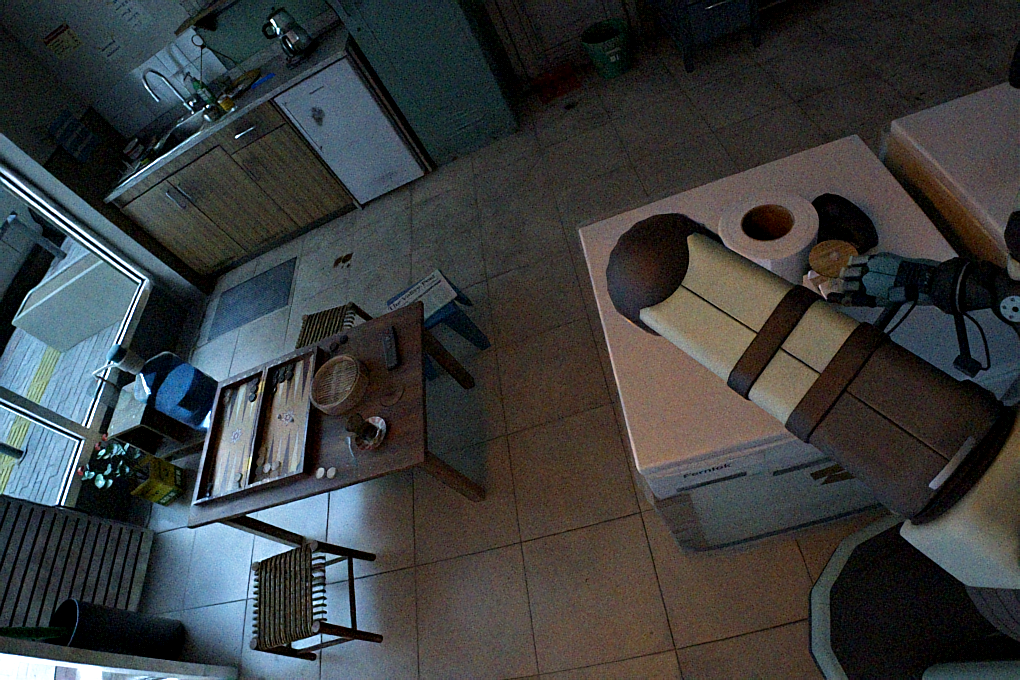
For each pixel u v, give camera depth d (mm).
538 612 1522
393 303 2112
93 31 2481
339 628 1502
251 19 2618
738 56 2571
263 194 2922
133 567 2209
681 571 1432
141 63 2681
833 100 2155
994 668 619
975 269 496
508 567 1633
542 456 1800
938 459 228
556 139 2763
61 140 2499
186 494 2414
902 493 241
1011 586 208
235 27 2635
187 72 2675
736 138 2255
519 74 3065
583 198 2424
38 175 2461
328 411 1591
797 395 281
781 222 833
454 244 2610
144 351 2956
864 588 1040
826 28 2436
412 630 1636
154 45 2618
